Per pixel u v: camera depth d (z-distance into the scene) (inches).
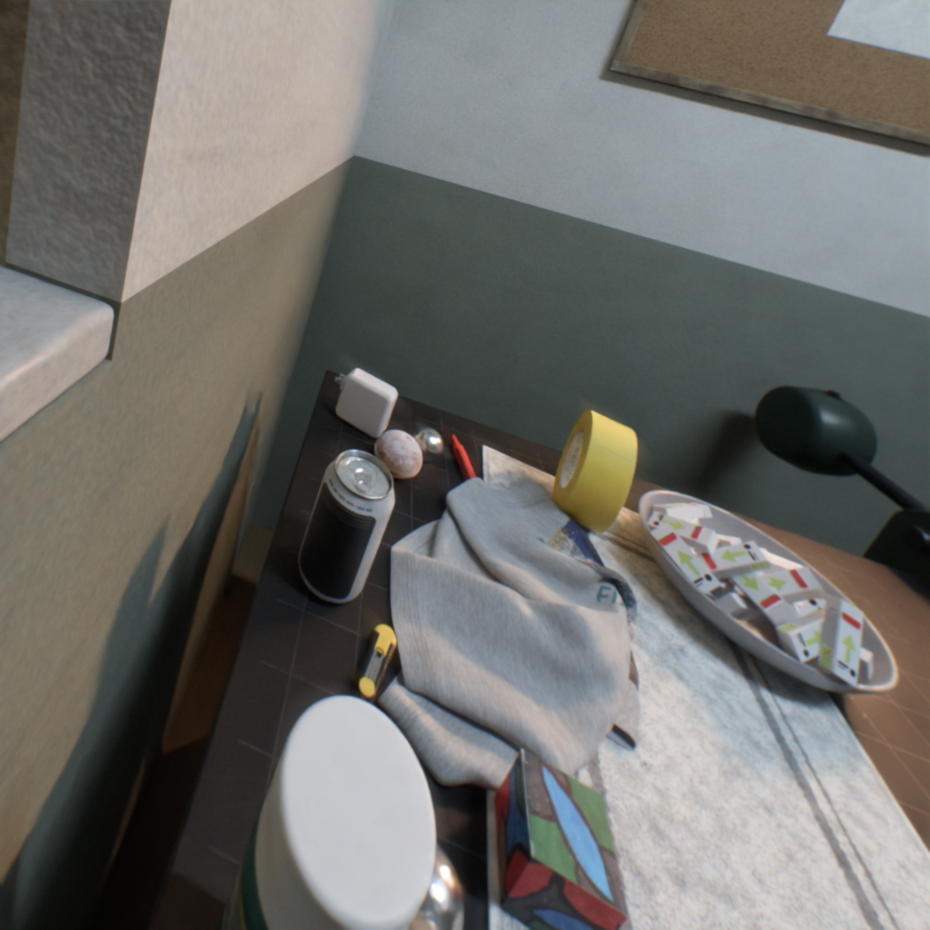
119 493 10.82
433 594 17.40
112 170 7.67
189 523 19.99
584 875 10.35
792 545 26.36
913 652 21.36
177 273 10.27
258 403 30.54
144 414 10.88
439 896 9.93
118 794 22.88
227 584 49.95
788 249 39.94
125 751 21.28
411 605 17.12
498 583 17.34
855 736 17.06
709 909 11.80
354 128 37.97
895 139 36.90
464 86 42.53
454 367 48.20
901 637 22.02
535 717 14.27
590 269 43.54
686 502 24.29
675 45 38.21
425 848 6.55
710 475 45.15
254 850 7.21
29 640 8.59
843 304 39.94
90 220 7.95
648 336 43.70
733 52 37.51
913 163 36.98
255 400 28.70
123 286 8.08
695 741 15.39
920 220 37.64
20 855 11.61
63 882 17.03
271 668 14.48
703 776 14.51
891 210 37.90
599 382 45.49
